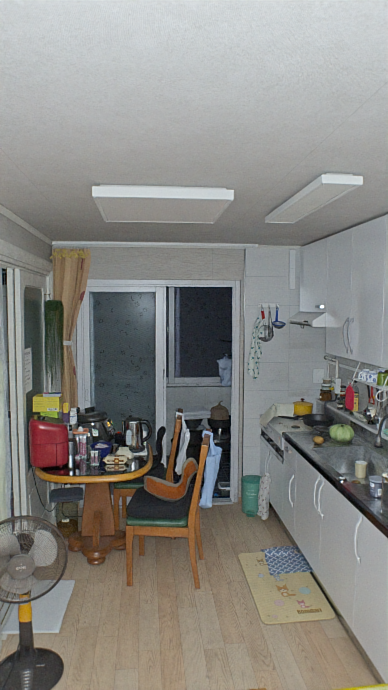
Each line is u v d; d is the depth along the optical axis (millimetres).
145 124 1374
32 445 2999
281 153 1632
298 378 4200
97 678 2183
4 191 2171
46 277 3784
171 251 4016
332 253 3369
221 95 1180
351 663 2277
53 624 2554
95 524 3280
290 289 4133
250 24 872
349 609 2324
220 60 1007
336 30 886
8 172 1861
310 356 4195
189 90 1153
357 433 3403
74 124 1371
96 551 3183
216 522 3860
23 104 1226
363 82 1097
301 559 3231
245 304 4104
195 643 2434
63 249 3806
